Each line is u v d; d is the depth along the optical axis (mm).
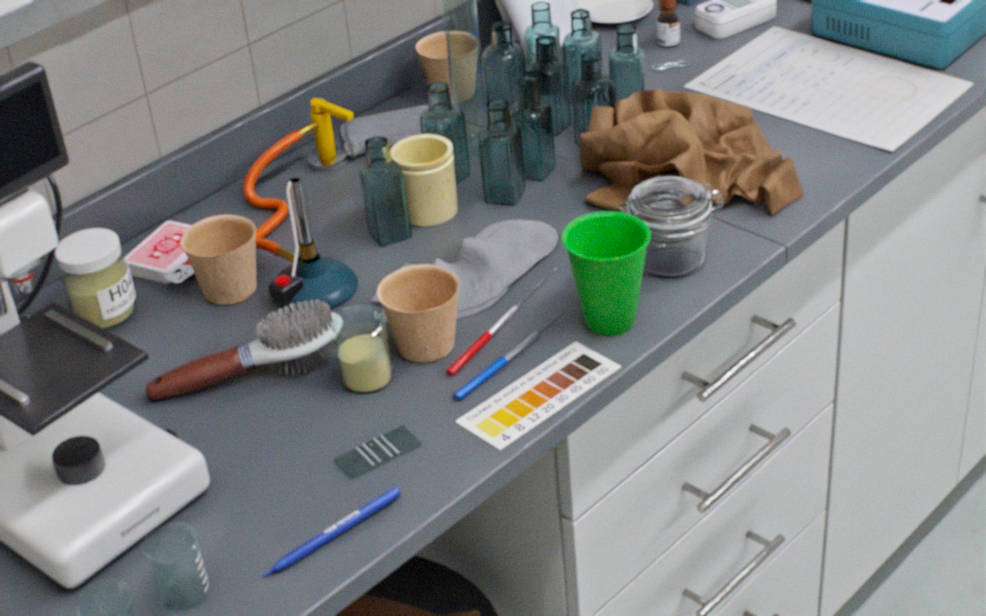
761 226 1619
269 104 1809
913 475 2223
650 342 1470
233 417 1434
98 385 1216
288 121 1829
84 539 1242
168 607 1234
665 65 1946
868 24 1910
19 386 1223
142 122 1695
